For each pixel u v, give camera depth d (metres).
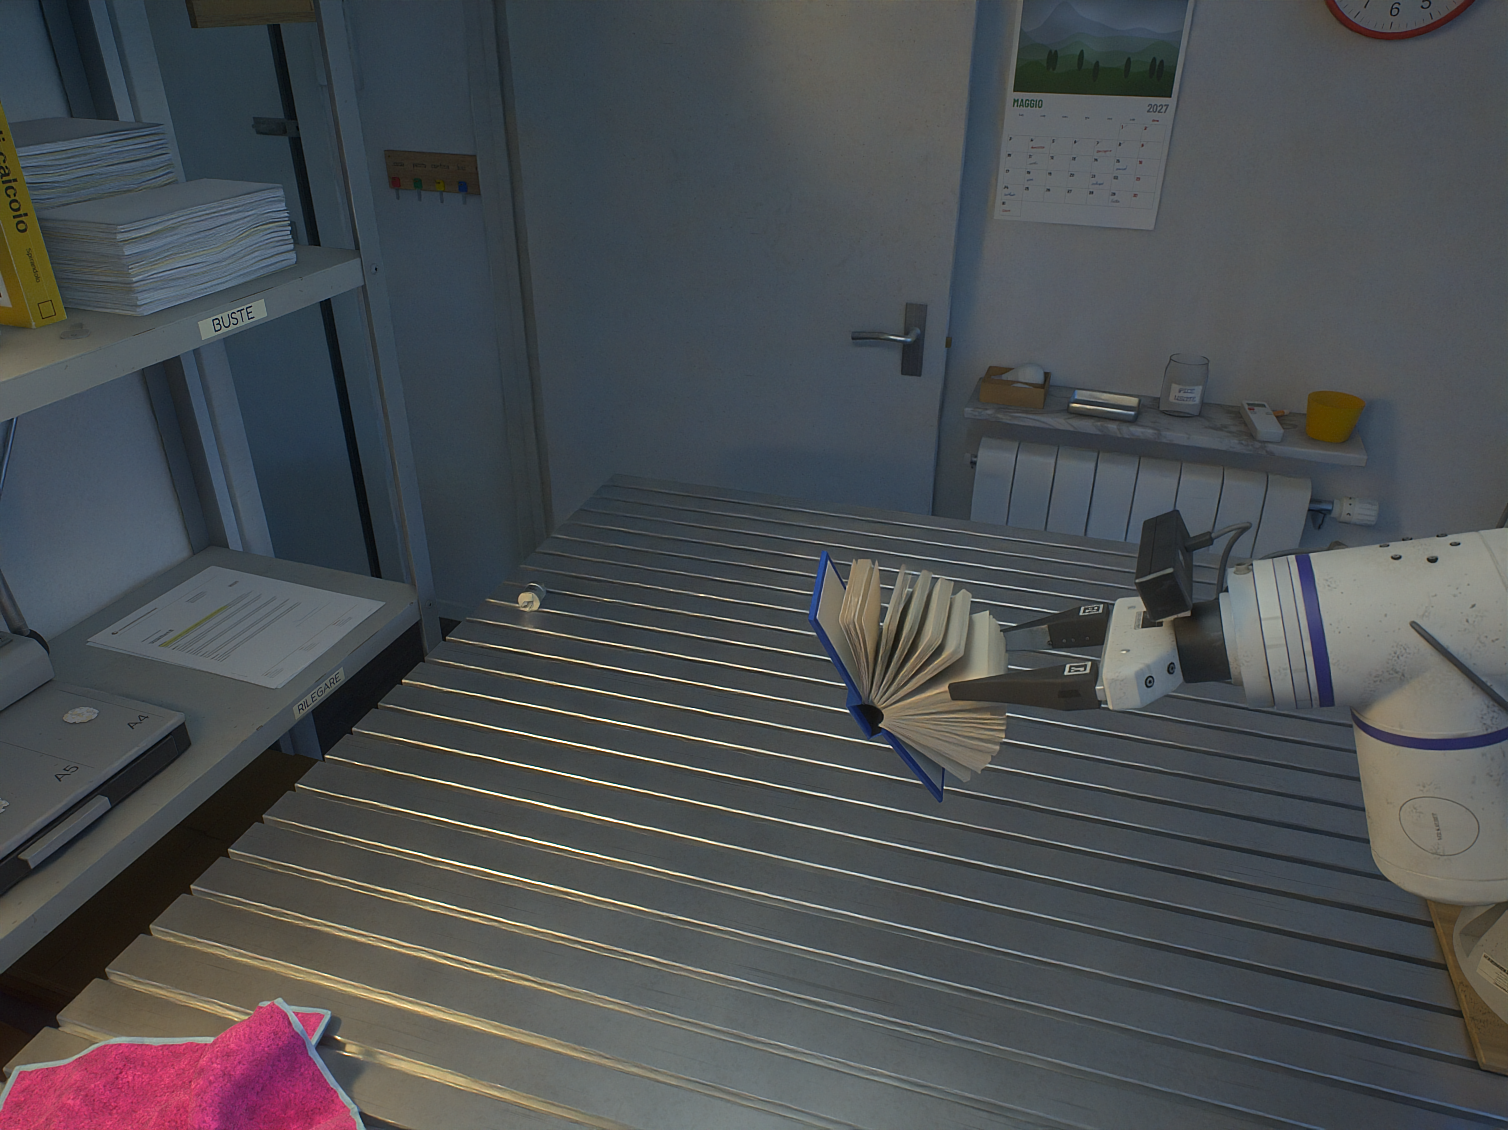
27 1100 0.791
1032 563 1.526
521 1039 0.854
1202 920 0.952
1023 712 1.218
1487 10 1.739
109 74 1.343
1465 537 0.655
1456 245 1.898
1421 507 2.114
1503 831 0.662
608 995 0.879
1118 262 2.095
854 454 2.318
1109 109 1.971
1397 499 2.122
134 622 1.408
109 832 1.068
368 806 1.086
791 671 1.287
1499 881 0.672
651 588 1.465
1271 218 1.974
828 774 1.123
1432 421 2.038
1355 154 1.886
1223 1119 0.787
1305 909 0.963
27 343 0.956
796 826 1.059
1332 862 1.015
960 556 1.543
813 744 1.166
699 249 2.211
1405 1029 0.854
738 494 1.722
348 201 1.256
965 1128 0.779
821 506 1.685
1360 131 1.869
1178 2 1.863
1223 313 2.074
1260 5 1.835
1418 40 1.785
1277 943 0.930
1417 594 0.639
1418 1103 0.805
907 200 2.044
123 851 1.063
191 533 1.565
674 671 1.286
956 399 2.329
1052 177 2.054
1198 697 1.246
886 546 1.569
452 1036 0.845
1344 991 0.897
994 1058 0.830
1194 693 1.252
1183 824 1.059
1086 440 2.275
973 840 1.038
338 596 1.469
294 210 2.679
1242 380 2.117
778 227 2.141
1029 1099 0.800
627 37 2.060
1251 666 0.680
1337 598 0.658
